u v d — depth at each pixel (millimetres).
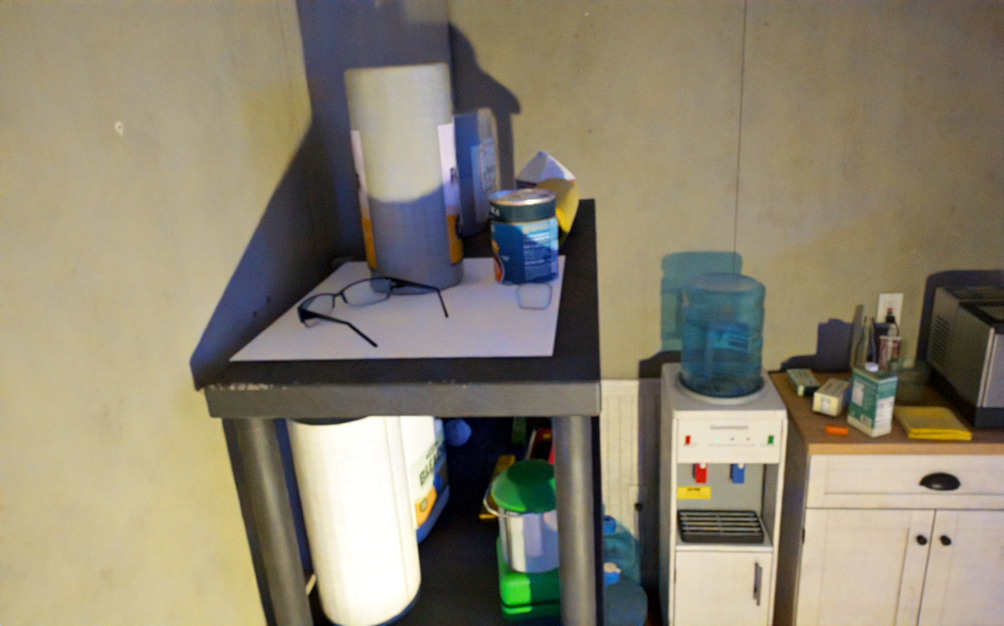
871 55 1975
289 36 964
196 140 732
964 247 2129
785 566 2180
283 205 934
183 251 705
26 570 505
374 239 904
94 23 585
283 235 932
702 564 2105
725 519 2155
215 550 752
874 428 1874
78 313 560
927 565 1975
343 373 691
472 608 877
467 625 851
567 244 1124
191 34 727
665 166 2128
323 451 770
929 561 1969
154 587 648
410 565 870
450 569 947
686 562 2108
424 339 761
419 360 711
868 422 1886
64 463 543
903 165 2066
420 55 1702
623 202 2175
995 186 2062
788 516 2132
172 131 691
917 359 2260
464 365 693
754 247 2186
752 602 2135
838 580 2026
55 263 538
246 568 817
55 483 533
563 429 678
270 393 679
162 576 661
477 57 2071
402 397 668
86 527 564
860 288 2199
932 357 2103
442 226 901
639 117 2087
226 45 796
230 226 797
